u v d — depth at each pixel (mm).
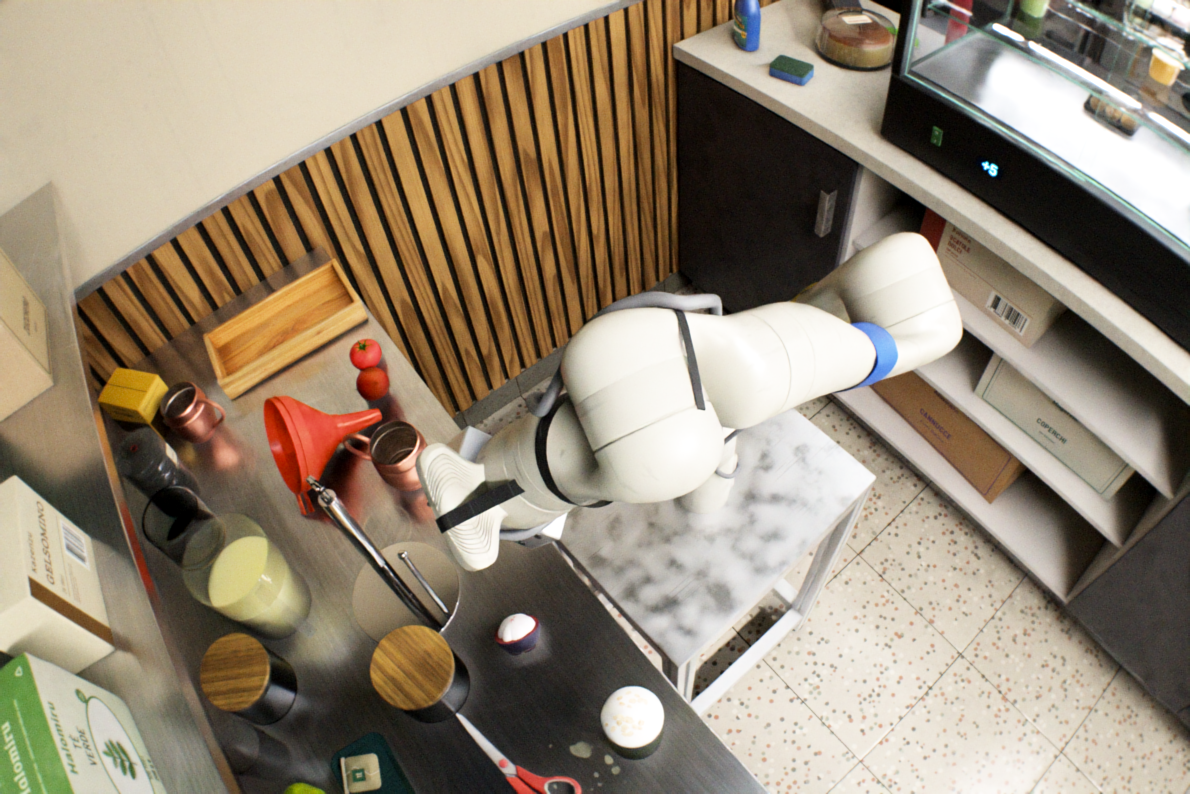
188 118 1162
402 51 1368
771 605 1880
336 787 871
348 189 1489
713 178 2004
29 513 503
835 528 1361
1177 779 1406
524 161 1759
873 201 1678
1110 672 1625
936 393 1854
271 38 1174
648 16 1698
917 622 1802
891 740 1627
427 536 1094
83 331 1248
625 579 1148
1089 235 1171
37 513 517
